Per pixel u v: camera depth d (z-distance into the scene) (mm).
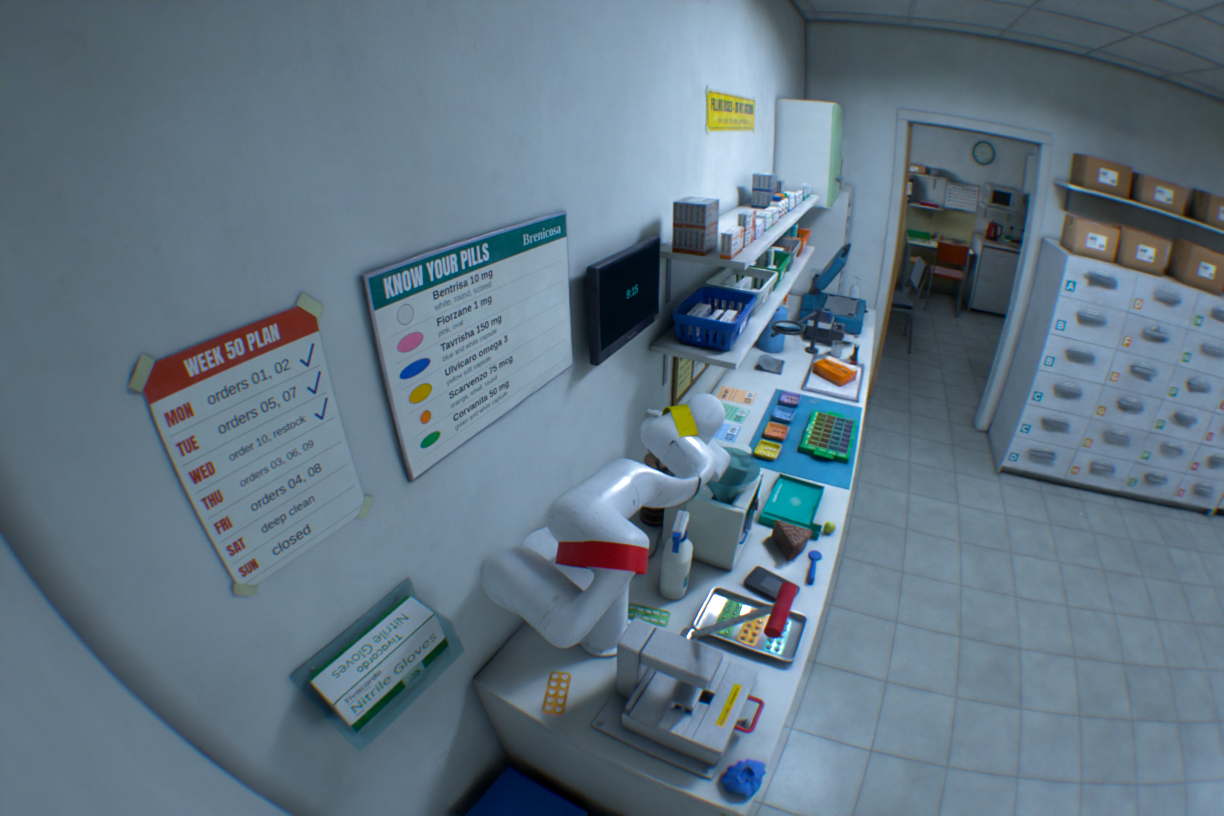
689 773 697
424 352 663
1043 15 1466
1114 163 1773
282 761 491
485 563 640
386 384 615
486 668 927
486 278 743
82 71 236
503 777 984
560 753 855
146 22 271
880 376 3851
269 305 461
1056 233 2314
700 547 1182
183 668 377
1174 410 1709
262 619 481
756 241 1318
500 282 773
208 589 417
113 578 316
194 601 400
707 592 1112
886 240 2984
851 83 2735
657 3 1037
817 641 1767
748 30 1678
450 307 690
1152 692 929
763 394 1967
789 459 1570
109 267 305
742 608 1052
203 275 390
